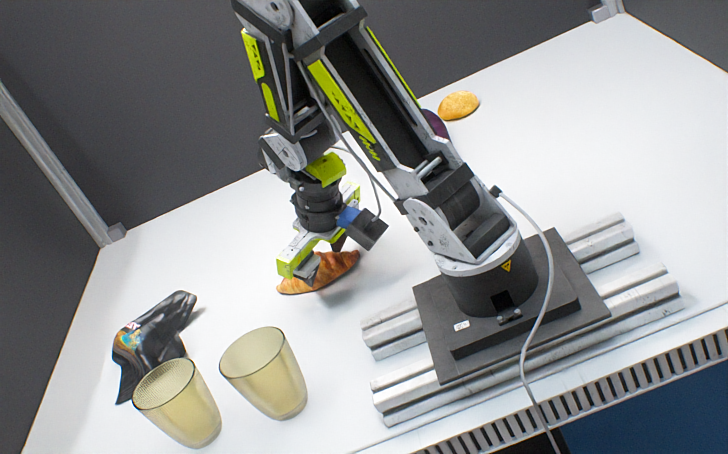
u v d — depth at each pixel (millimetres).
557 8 1525
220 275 1315
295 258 1041
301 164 959
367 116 816
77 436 1094
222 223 1487
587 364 811
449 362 827
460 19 1517
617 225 908
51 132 1542
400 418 845
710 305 801
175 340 1145
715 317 789
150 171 1604
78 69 1487
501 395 826
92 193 1614
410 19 1507
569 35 1530
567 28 1547
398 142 831
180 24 1466
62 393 1212
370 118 817
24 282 1320
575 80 1357
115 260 1560
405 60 1545
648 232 939
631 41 1391
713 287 820
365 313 1048
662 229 933
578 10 1531
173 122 1558
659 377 803
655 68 1271
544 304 767
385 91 816
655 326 810
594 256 918
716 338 785
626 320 812
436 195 791
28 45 1455
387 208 1262
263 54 839
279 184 1526
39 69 1479
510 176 1183
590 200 1044
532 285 836
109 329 1323
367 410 889
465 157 1294
